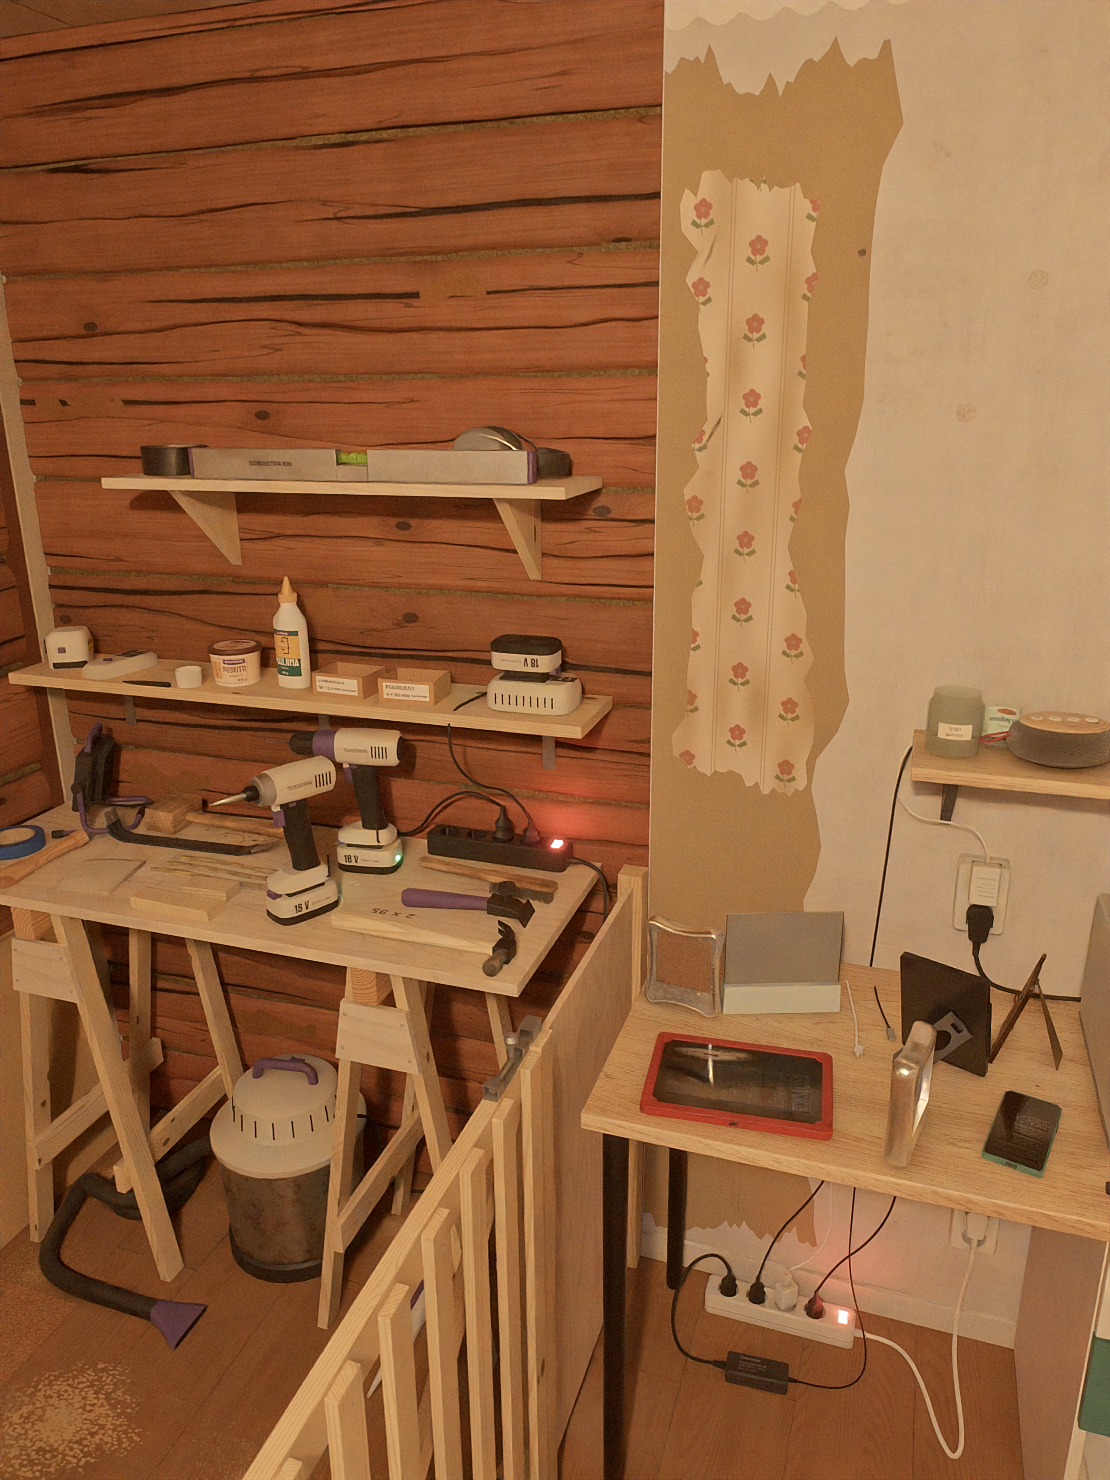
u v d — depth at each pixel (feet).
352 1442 3.137
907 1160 4.410
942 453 5.135
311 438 6.353
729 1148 4.584
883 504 5.289
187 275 6.324
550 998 6.964
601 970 5.667
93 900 6.095
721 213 5.140
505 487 5.348
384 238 5.859
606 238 5.500
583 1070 5.499
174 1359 6.410
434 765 6.743
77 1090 7.892
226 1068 7.627
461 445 5.603
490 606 6.305
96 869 6.439
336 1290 6.581
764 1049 5.154
